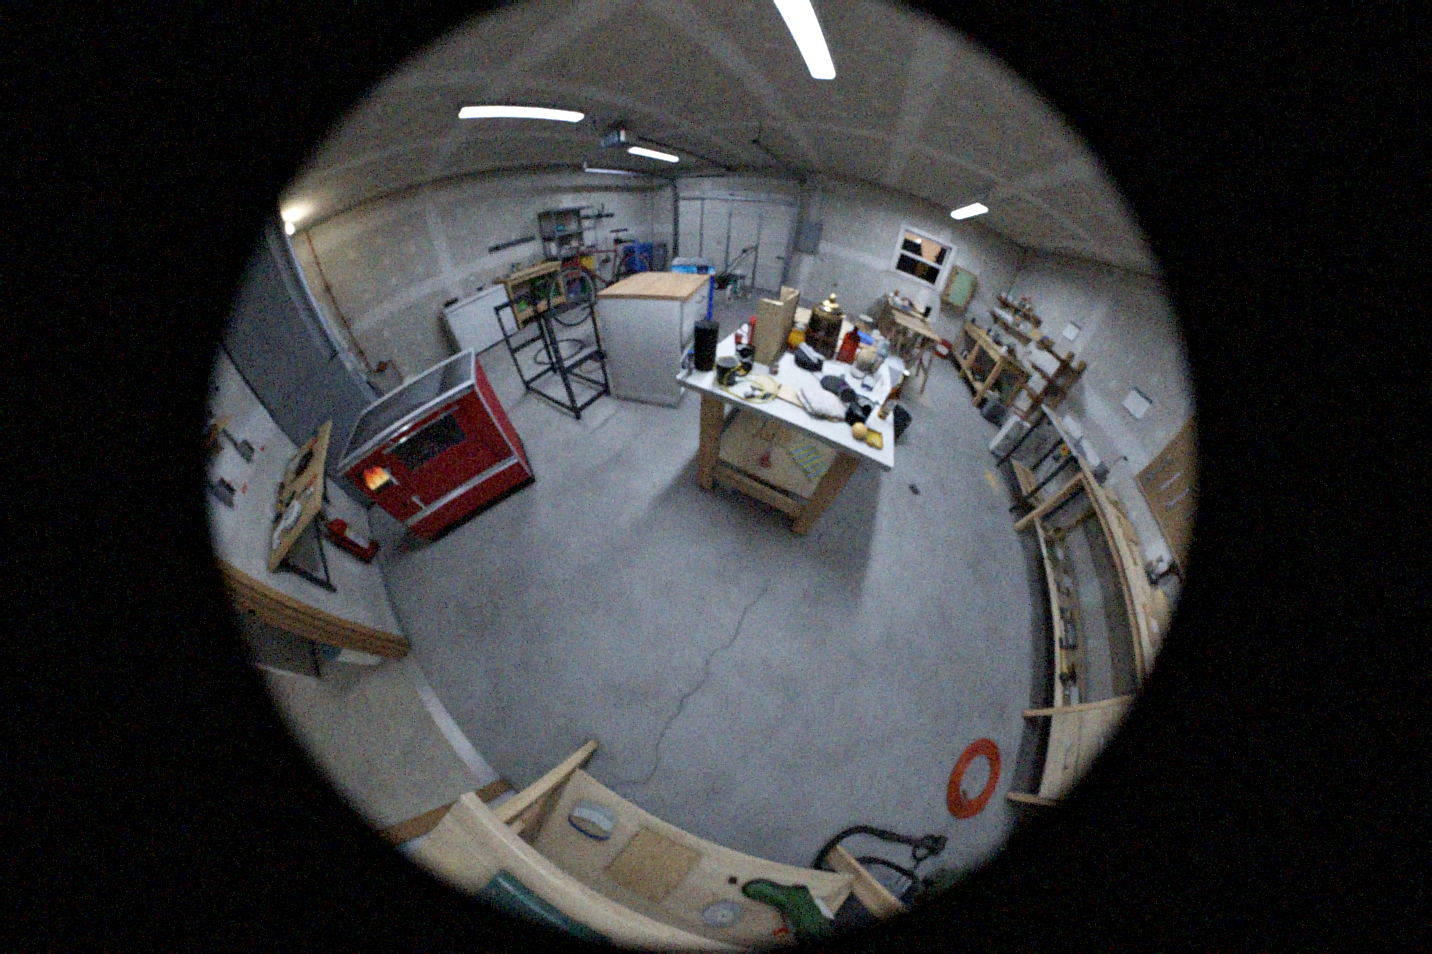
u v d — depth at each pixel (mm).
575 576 1233
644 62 571
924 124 659
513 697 769
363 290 1319
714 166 3572
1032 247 1457
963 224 2179
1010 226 1403
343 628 401
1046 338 1475
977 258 2389
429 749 424
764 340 1060
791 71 597
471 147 1031
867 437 837
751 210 3973
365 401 1076
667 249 5481
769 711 842
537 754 608
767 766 663
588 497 1564
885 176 2116
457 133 700
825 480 1089
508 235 2739
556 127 1286
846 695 857
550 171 2544
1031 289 1747
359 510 1121
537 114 887
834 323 1087
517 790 452
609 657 984
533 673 871
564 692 840
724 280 4694
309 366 567
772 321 982
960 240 2394
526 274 3049
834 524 1498
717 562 1338
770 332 1020
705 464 1477
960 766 422
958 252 2552
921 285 3350
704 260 2958
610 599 1173
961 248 2472
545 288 3764
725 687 923
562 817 338
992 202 1182
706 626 1116
